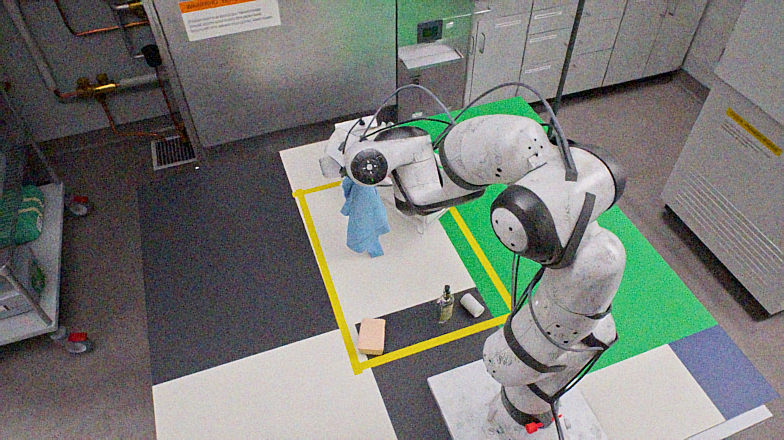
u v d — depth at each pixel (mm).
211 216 1713
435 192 1038
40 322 2240
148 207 1740
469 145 854
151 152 3310
